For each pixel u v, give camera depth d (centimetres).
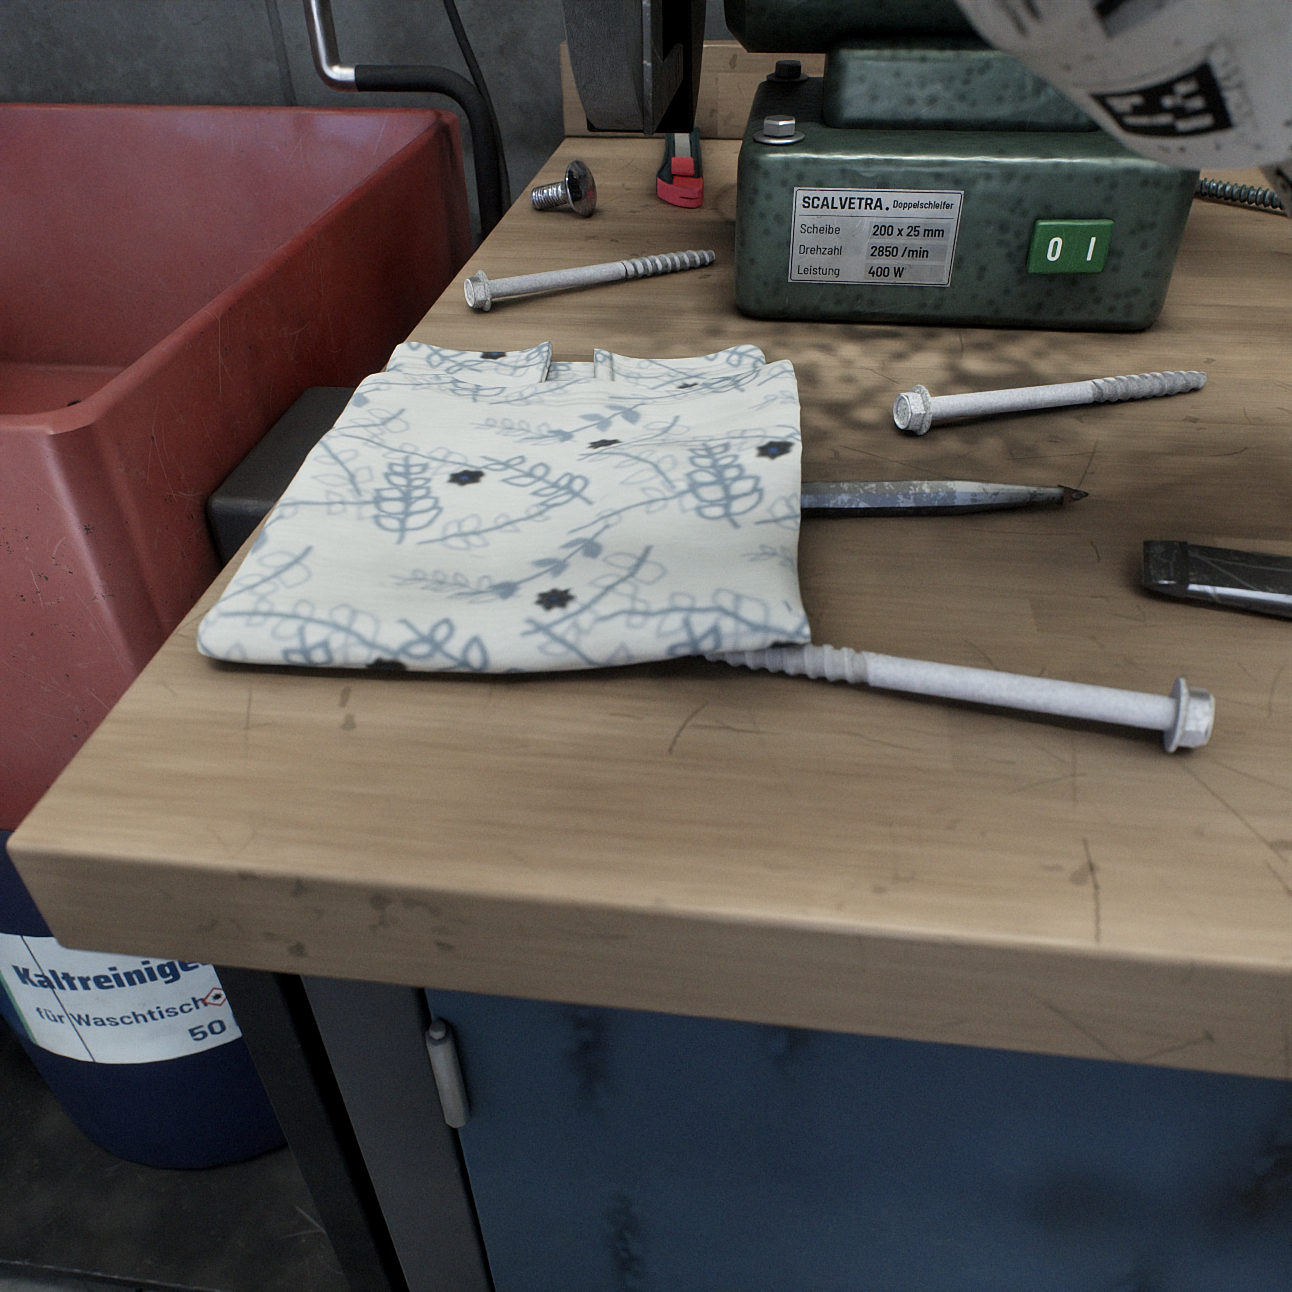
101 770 26.9
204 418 45.7
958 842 24.6
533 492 35.3
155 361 42.3
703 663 29.9
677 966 24.4
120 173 82.4
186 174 81.8
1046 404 41.2
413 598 30.3
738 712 28.3
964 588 32.6
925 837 24.7
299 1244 92.8
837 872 24.0
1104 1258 38.1
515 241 59.5
